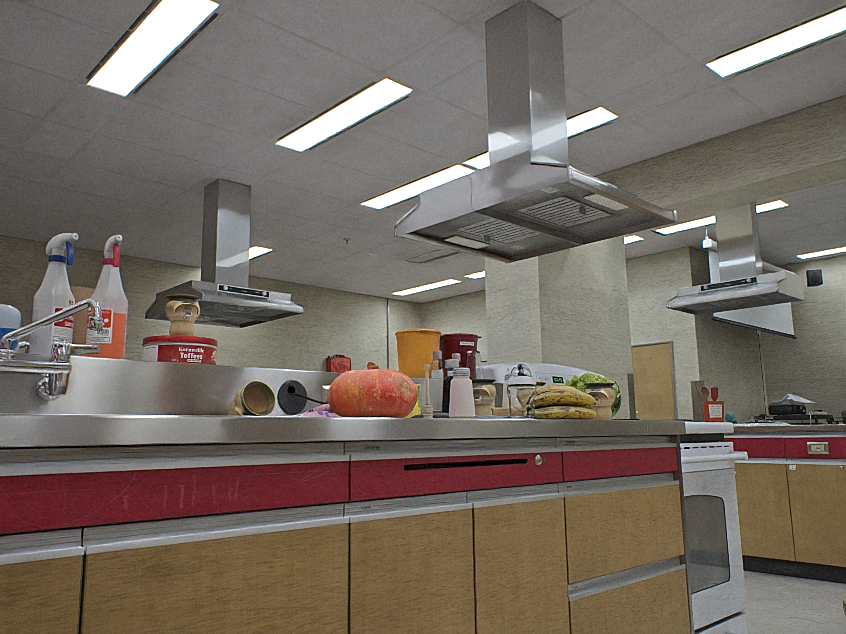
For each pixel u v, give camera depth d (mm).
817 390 7540
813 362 7597
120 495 942
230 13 3084
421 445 1350
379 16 3121
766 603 3596
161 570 966
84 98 3841
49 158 4652
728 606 2459
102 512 924
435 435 1327
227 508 1044
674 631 1865
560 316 5370
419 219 2978
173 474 995
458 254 7254
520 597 1464
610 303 5892
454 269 7922
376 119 4134
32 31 3207
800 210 5958
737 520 2597
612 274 5975
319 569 1139
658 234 6615
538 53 3004
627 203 2682
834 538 4050
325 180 5109
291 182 5141
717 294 4760
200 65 3512
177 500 994
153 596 954
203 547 1011
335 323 8853
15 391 1419
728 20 3190
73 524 898
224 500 1043
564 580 1573
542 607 1508
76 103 3897
